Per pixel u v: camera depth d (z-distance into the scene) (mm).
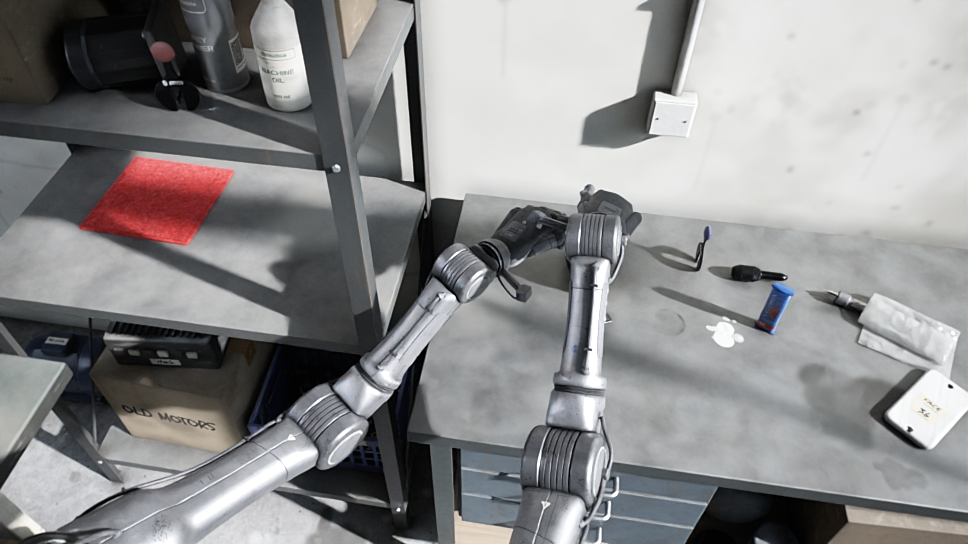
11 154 1764
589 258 1021
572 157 1502
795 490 1139
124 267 1409
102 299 1354
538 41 1316
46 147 1726
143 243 1453
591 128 1440
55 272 1398
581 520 900
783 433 1198
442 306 1122
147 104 1036
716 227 1527
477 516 1491
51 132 1010
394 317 2016
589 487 909
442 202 1657
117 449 1882
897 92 1279
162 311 1336
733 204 1527
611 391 1251
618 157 1483
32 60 993
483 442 1183
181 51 1087
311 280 1390
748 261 1462
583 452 922
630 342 1322
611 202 1178
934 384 1248
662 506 1327
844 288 1415
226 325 1315
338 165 966
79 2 1084
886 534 1444
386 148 1562
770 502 1610
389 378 1132
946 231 1492
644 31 1270
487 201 1575
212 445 1851
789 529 1631
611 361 1293
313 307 1345
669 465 1158
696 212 1560
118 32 989
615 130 1435
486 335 1330
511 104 1428
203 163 1623
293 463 1048
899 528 1418
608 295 1398
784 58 1266
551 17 1277
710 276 1433
